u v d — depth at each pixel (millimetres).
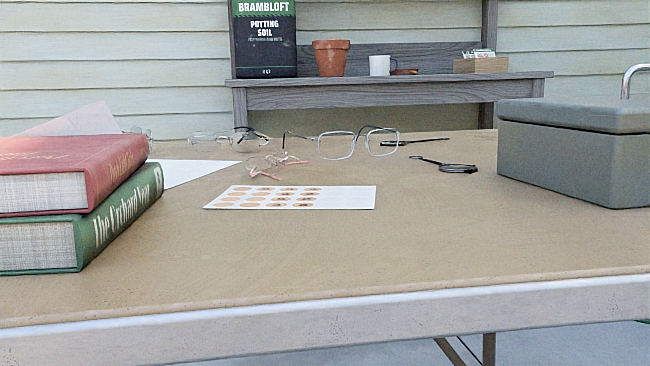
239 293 303
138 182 469
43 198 343
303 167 706
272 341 298
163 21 2406
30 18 2327
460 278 317
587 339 1826
